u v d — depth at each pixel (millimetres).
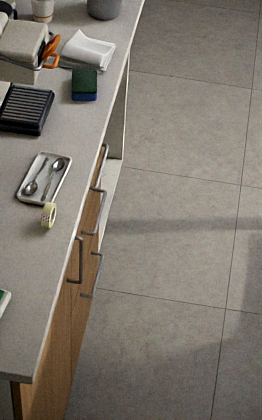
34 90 2283
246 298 3048
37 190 2075
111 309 2978
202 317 2979
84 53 2391
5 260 1925
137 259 3140
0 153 2160
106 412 2694
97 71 2399
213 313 2994
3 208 2033
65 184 2100
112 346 2872
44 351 2022
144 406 2719
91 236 2587
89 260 2628
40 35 2106
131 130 3616
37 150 2176
